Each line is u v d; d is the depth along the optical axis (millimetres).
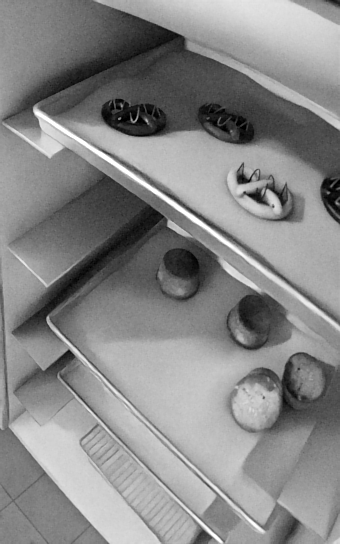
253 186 361
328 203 343
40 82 516
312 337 582
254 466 458
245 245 327
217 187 386
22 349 731
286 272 300
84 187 660
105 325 675
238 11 194
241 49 200
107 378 594
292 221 342
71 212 633
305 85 174
